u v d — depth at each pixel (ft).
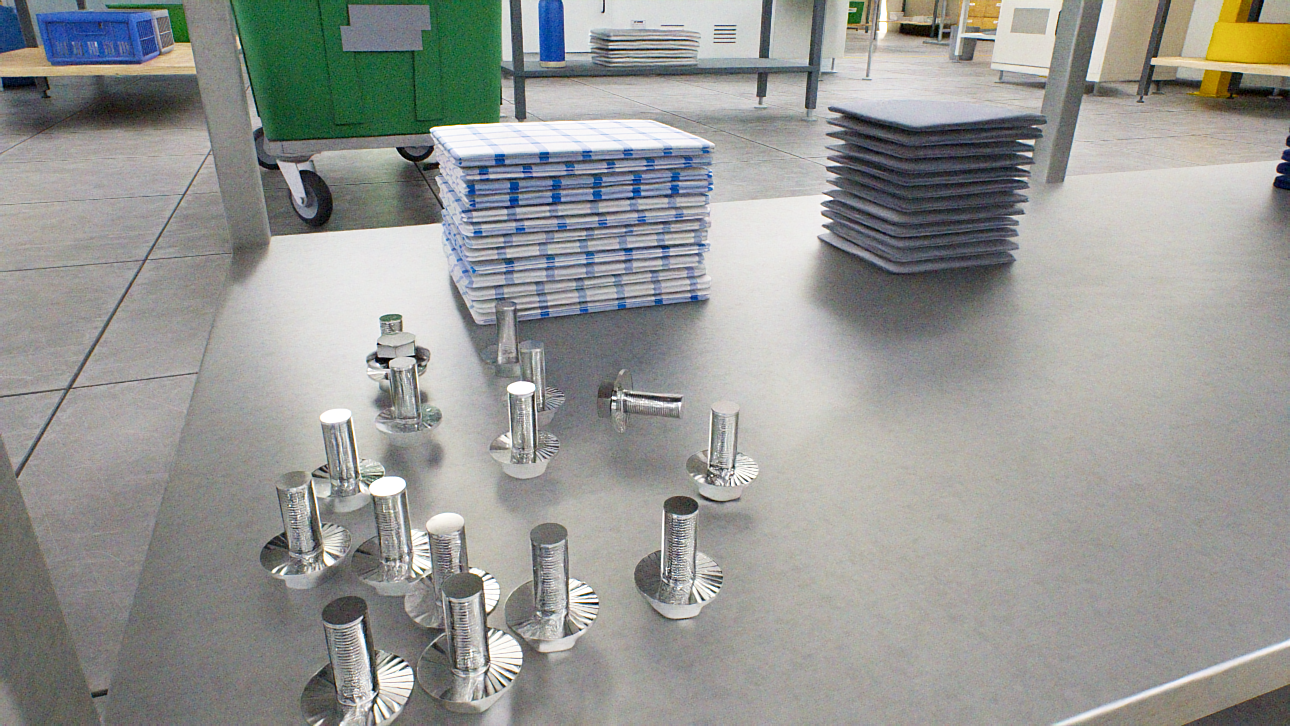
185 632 1.193
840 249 3.056
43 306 4.432
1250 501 1.546
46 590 0.632
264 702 1.078
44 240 5.580
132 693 1.089
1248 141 10.331
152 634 1.189
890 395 1.938
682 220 2.435
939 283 2.707
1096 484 1.593
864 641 1.196
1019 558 1.379
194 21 2.671
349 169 7.934
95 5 20.279
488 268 2.247
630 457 1.662
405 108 5.859
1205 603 1.282
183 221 6.081
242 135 2.844
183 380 3.619
